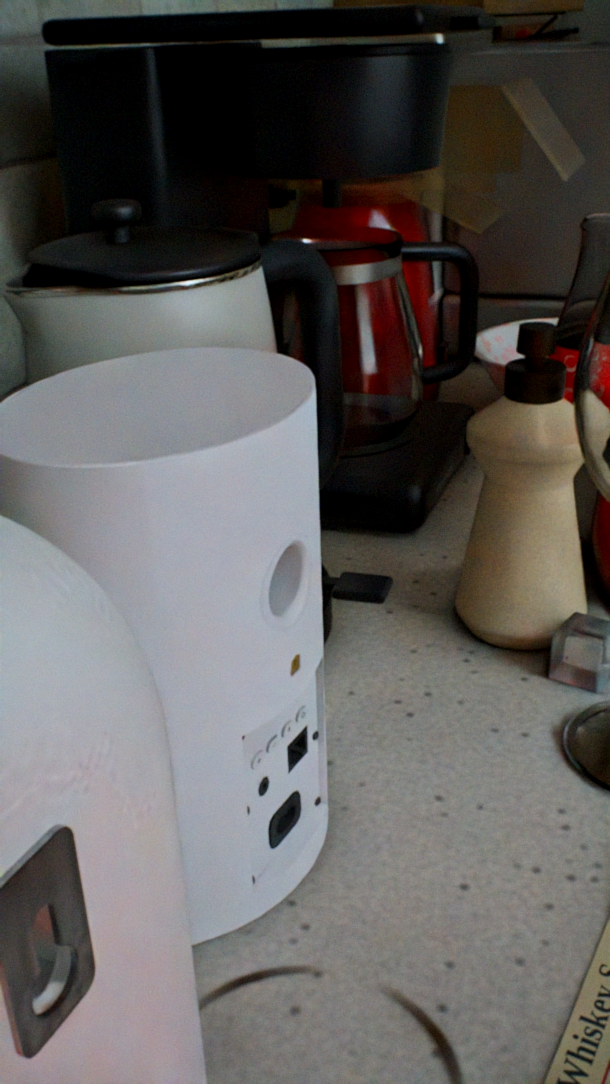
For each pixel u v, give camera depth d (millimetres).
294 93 628
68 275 517
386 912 419
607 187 955
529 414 538
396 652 590
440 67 652
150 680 166
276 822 420
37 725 133
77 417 356
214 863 393
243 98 647
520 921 412
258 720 380
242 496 341
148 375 396
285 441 351
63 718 138
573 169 958
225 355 417
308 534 381
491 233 1006
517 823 462
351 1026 372
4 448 332
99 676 147
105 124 658
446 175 1007
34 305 485
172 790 174
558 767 496
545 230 988
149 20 623
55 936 142
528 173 972
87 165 673
